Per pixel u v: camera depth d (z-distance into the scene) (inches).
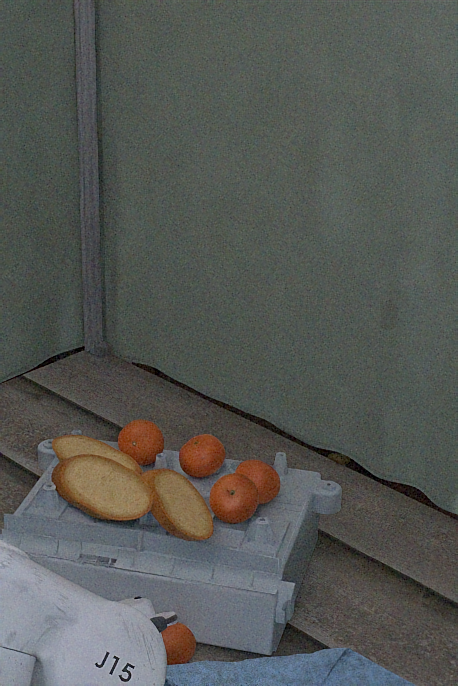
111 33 73.87
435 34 59.55
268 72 67.04
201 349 76.51
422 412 67.24
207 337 75.85
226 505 58.24
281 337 71.98
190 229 74.23
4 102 72.56
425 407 66.99
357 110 63.97
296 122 66.63
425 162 62.09
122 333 80.51
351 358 69.34
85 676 31.48
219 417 75.21
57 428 73.85
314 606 60.29
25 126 74.30
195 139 71.82
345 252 67.25
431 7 59.17
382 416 68.44
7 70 72.09
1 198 74.39
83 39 73.77
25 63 73.02
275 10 65.53
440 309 64.33
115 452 62.76
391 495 68.44
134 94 73.96
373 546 64.46
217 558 57.26
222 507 58.30
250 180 70.02
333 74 63.95
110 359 81.21
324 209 66.89
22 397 76.87
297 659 56.31
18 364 79.00
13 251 76.15
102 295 81.72
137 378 79.13
